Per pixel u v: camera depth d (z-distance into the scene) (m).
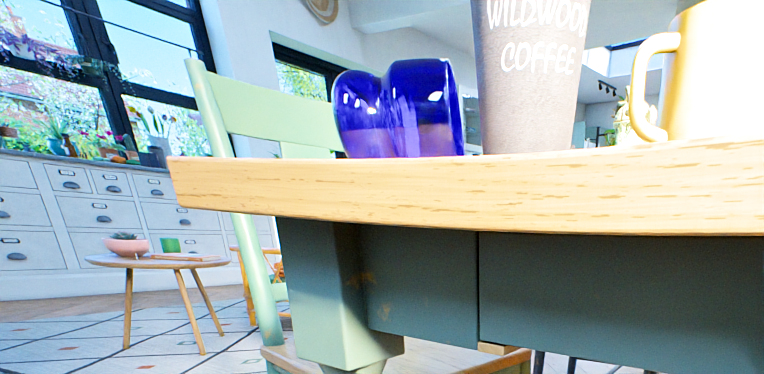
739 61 0.341
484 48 0.357
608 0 5.334
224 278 4.465
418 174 0.276
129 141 4.174
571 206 0.232
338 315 0.423
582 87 8.731
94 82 4.104
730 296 0.271
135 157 4.199
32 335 2.713
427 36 6.353
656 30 6.202
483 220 0.260
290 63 5.320
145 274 4.018
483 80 0.366
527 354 0.989
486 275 0.355
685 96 0.359
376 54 5.770
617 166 0.216
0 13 13.312
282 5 4.882
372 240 0.412
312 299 0.436
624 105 0.916
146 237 4.012
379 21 5.262
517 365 1.005
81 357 2.383
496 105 0.363
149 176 3.978
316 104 1.056
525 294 0.341
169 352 2.481
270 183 0.346
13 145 19.073
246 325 3.046
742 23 0.335
